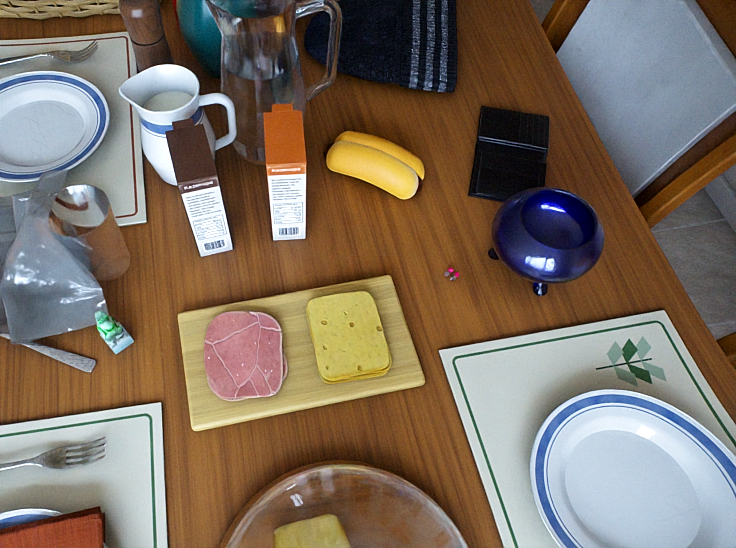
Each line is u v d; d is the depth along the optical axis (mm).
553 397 594
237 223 702
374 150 691
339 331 606
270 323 614
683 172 717
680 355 615
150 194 723
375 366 588
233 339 606
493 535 538
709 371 612
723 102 689
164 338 632
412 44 793
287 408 581
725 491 535
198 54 765
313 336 604
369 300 623
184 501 552
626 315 643
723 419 583
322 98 799
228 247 678
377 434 582
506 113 770
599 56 861
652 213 760
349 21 822
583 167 740
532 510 543
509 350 618
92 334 634
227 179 734
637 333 627
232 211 711
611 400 572
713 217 1636
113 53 834
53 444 573
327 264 675
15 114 770
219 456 572
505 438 575
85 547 507
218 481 561
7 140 749
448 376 605
